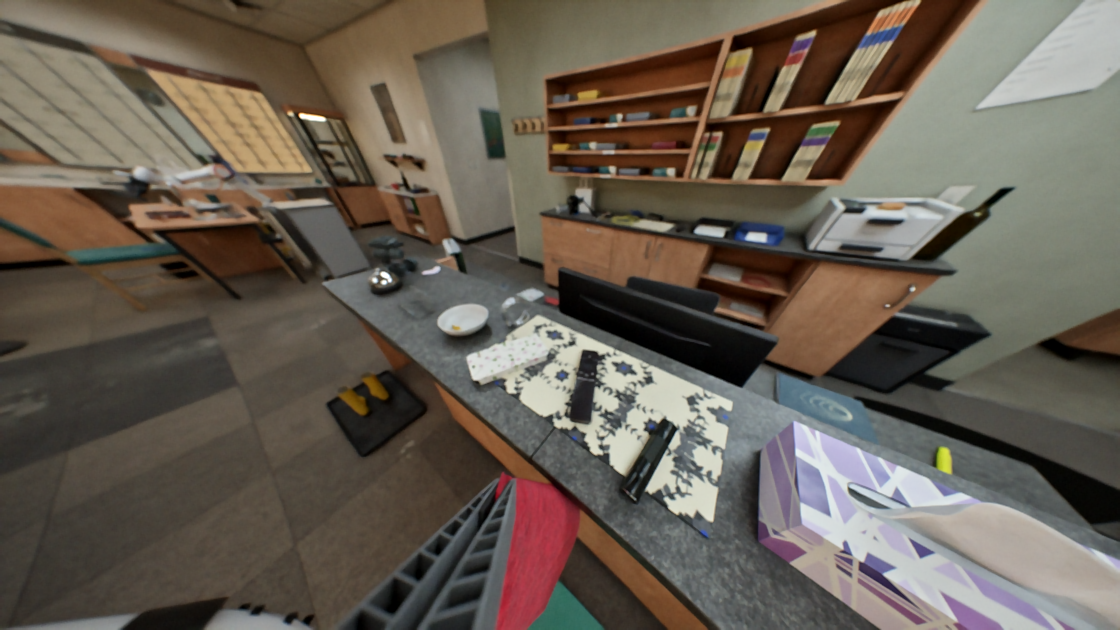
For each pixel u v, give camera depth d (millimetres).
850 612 227
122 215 3612
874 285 1328
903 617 203
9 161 3194
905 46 1216
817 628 219
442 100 3276
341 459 1345
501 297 676
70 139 3288
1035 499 598
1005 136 1214
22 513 1260
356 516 1143
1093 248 1256
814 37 1205
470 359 451
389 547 1054
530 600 225
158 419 1588
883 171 1395
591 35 1829
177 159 3695
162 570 1060
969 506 188
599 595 936
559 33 1941
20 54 3072
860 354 1638
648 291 1161
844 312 1446
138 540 1140
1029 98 1161
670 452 326
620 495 289
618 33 1737
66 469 1392
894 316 1469
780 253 1460
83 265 2323
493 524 108
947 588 191
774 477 276
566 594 930
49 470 1395
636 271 2100
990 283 1410
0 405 1722
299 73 4204
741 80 1355
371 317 598
